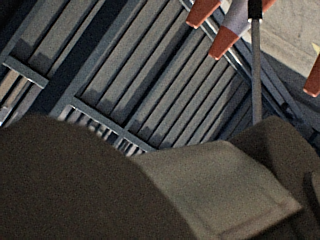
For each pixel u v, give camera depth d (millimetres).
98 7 4386
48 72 4347
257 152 57
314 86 2714
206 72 5944
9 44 3926
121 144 5501
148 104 5490
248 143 59
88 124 4999
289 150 61
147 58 5135
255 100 2021
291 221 51
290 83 6587
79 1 4234
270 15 4786
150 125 5688
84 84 4713
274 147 58
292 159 60
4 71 4075
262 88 6846
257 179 52
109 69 4842
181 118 6036
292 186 57
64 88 4078
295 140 64
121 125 5347
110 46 4712
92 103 4901
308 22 4358
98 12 4114
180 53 5393
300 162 62
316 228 55
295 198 56
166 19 5057
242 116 7011
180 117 5990
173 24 5143
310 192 59
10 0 4223
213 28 5506
